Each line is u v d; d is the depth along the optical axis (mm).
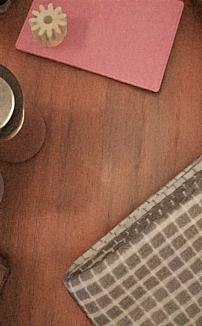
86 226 294
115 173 299
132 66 301
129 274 221
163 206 238
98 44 301
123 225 271
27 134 239
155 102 307
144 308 226
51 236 292
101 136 302
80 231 293
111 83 307
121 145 302
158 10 307
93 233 294
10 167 296
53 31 276
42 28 270
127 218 290
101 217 295
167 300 227
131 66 301
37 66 305
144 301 226
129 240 232
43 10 272
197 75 311
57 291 288
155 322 223
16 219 292
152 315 224
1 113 194
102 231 294
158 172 301
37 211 293
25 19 309
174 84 309
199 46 314
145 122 305
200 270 228
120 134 303
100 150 301
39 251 290
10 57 305
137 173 300
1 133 193
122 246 224
